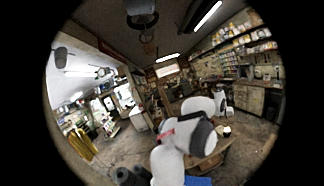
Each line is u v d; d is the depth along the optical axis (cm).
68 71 85.8
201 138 13.1
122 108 493.8
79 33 37.5
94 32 64.4
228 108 47.5
